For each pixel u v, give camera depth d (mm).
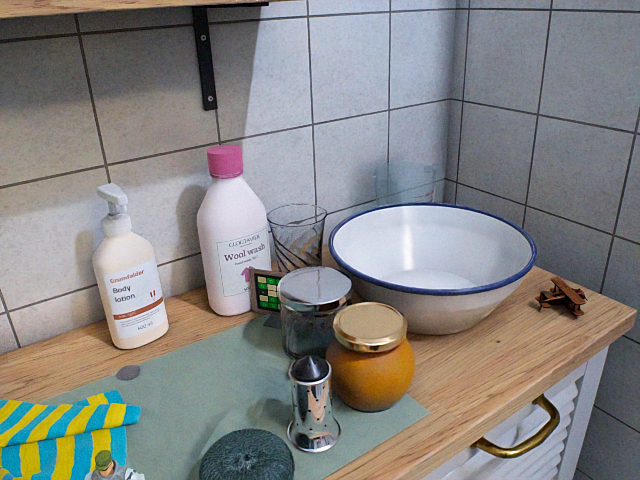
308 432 467
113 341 624
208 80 655
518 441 643
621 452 825
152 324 625
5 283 599
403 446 474
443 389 541
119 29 580
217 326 662
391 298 576
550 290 694
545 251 848
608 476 858
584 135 737
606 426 837
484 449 540
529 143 817
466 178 947
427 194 805
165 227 694
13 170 565
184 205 700
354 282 609
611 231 743
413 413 510
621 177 709
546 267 855
